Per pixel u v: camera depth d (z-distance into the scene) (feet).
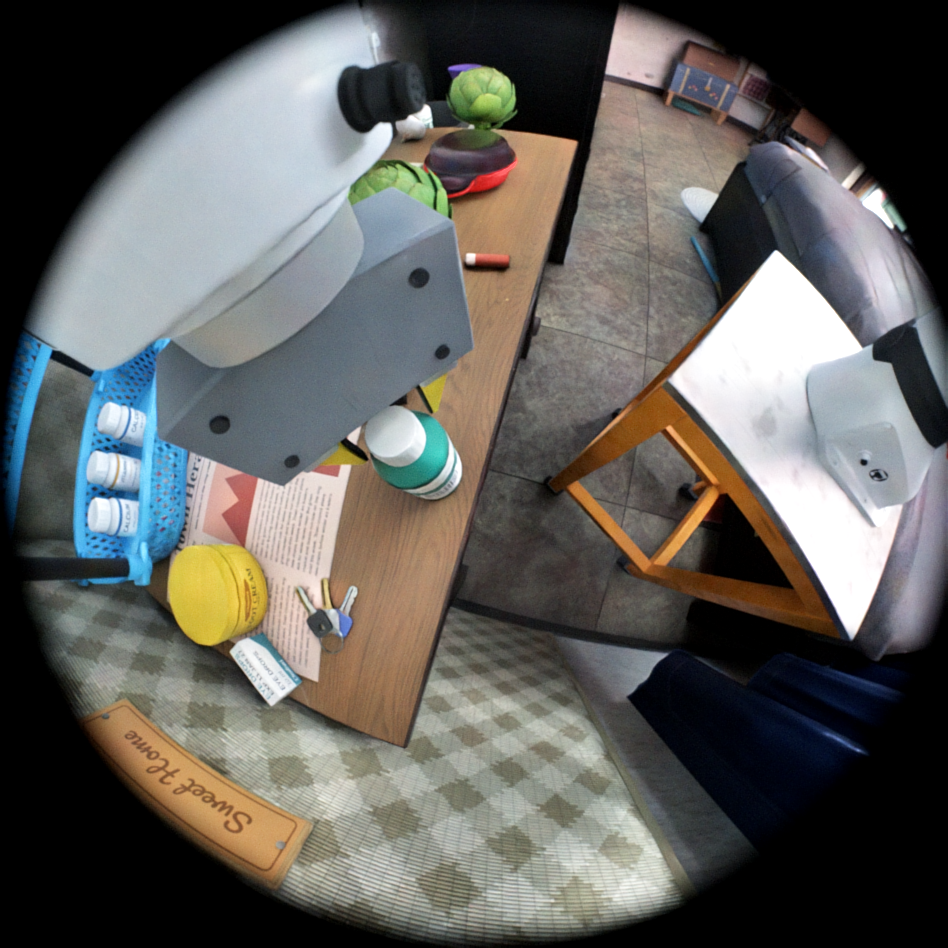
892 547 0.905
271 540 0.812
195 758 0.370
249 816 0.309
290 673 0.707
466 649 1.833
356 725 0.695
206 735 0.475
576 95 1.597
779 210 2.025
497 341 0.921
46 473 0.620
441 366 0.389
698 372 0.800
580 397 3.446
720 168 4.780
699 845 0.403
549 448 3.335
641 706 1.081
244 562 0.735
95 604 0.597
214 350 0.165
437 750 0.822
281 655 0.737
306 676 0.724
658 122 5.352
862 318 1.230
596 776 0.780
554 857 0.422
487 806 0.599
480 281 0.976
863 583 0.621
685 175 4.575
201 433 0.214
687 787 0.691
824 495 0.702
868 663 0.855
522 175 1.129
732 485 0.841
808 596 0.737
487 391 0.887
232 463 0.269
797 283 0.892
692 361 0.808
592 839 0.482
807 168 1.655
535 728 1.082
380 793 0.559
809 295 0.879
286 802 0.411
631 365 3.517
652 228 4.082
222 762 0.426
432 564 0.794
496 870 0.374
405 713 0.705
